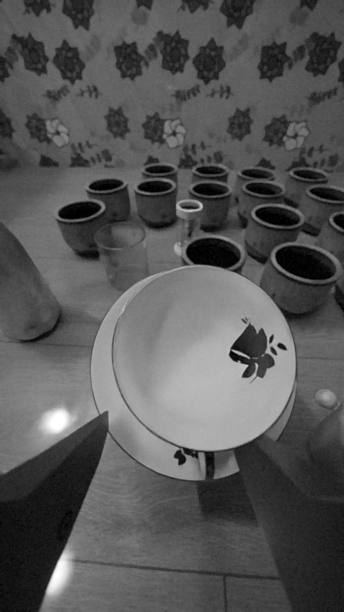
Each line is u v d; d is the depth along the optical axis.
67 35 0.501
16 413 0.214
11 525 0.051
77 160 0.701
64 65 0.539
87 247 0.361
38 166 0.720
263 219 0.383
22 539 0.055
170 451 0.116
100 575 0.146
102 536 0.158
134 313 0.104
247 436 0.084
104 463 0.188
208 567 0.148
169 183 0.435
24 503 0.055
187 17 0.472
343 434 0.144
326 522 0.051
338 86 0.538
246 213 0.423
